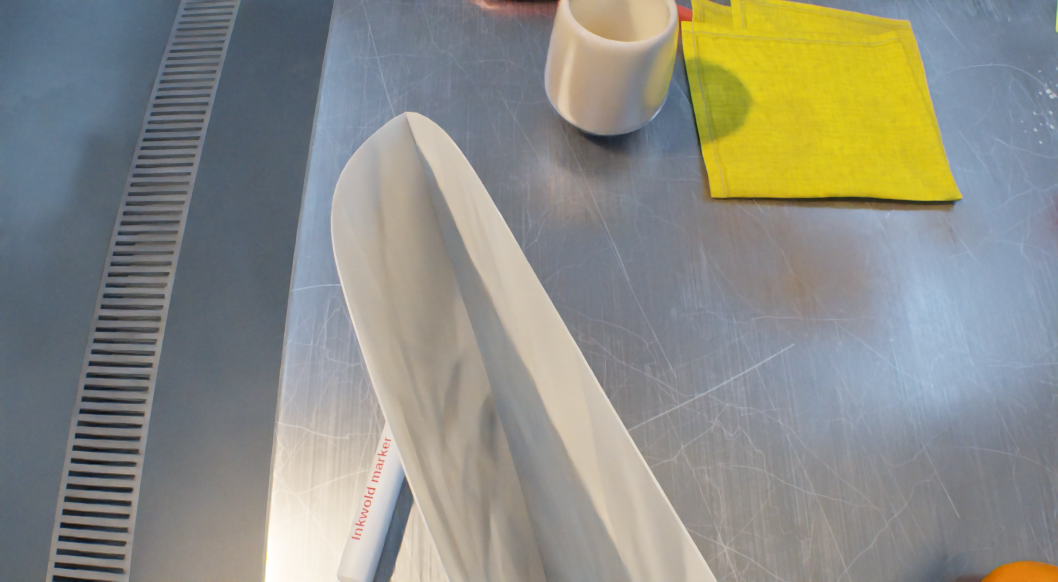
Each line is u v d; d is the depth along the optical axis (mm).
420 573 339
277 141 1541
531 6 503
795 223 433
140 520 1183
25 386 1274
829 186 435
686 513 356
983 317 411
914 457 372
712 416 379
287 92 1601
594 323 400
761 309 407
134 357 1315
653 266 417
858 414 382
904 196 437
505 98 465
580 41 382
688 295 409
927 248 430
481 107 461
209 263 1408
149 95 1588
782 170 441
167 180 1490
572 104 417
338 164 438
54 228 1427
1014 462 371
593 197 435
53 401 1265
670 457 369
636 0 420
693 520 355
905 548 350
